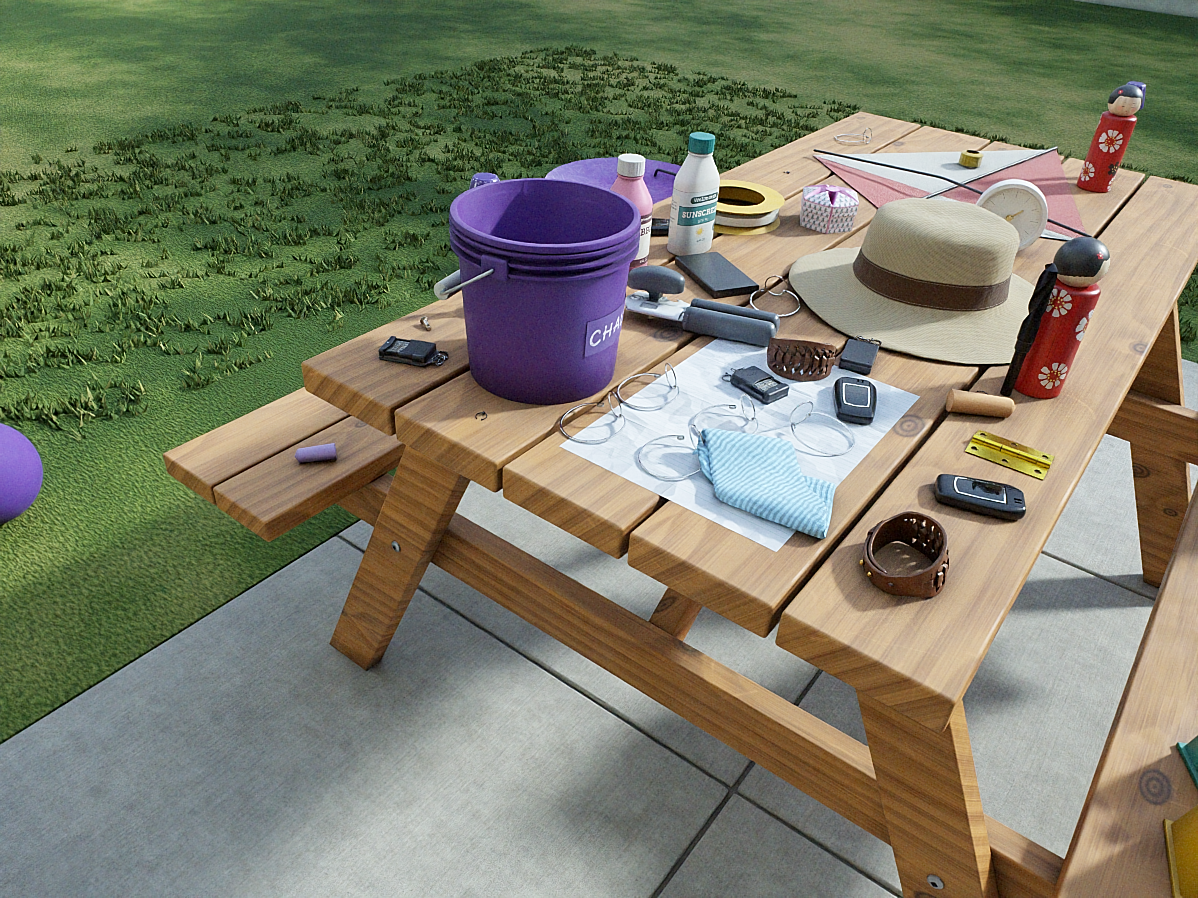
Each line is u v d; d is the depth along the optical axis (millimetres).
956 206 1164
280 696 1532
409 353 990
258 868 1285
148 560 1786
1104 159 1578
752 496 805
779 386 971
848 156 1645
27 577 1731
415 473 1210
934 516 822
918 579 717
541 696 1560
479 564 1283
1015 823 1406
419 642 1646
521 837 1345
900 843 952
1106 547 1969
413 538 1287
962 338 1093
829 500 817
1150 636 1137
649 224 1186
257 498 1269
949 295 1108
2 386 2260
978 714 1577
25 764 1402
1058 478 881
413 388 956
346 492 1336
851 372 1032
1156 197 1605
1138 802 939
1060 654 1703
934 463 892
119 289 2692
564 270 849
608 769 1448
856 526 806
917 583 718
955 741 853
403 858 1308
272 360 2439
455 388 960
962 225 1112
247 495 1273
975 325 1113
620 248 874
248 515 1250
